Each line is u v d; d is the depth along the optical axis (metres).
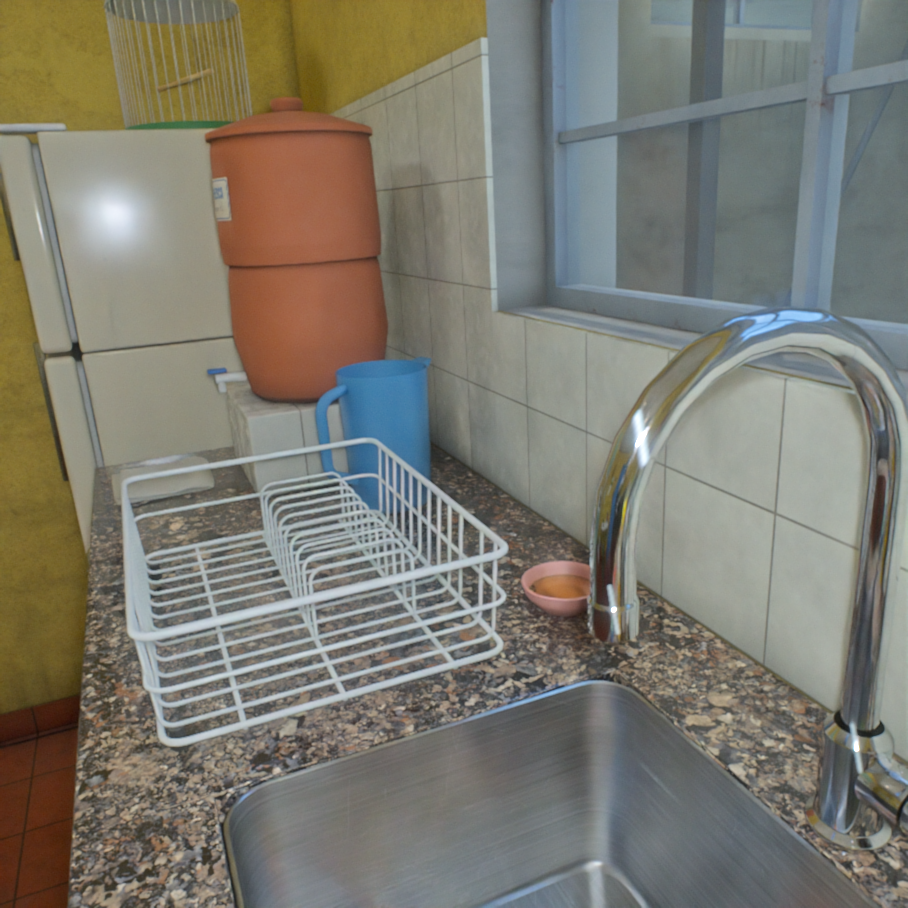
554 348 0.968
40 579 2.017
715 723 0.640
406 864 0.671
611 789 0.728
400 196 1.381
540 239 1.116
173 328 1.450
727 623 0.751
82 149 1.319
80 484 1.458
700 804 0.618
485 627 0.759
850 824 0.508
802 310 0.387
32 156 1.300
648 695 0.681
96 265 1.373
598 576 0.384
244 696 0.712
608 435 0.888
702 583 0.776
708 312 0.831
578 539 0.995
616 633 0.387
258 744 0.646
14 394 1.882
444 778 0.668
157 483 1.275
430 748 0.656
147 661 0.647
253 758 0.630
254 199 1.124
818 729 0.626
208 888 0.510
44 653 2.071
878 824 0.510
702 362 0.366
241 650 0.788
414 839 0.669
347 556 0.989
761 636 0.709
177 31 1.817
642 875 0.709
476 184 1.092
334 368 1.212
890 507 0.449
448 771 0.668
